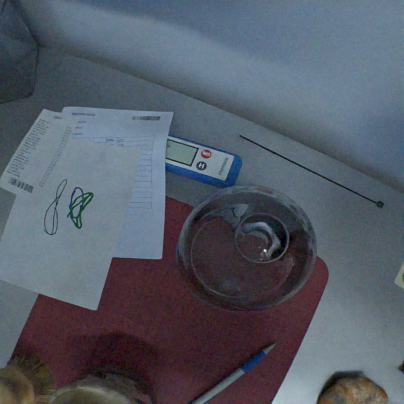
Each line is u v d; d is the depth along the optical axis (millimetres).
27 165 417
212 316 372
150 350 361
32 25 452
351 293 380
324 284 381
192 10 310
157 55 416
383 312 373
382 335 366
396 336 365
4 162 419
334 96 341
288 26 278
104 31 406
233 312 373
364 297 378
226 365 357
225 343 364
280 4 256
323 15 246
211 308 374
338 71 302
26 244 391
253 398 347
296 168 419
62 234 393
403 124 322
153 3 320
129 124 422
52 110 439
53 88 449
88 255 386
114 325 367
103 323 368
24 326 364
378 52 253
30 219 399
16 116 437
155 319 370
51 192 407
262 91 395
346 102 340
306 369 357
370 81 292
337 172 419
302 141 461
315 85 340
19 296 375
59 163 417
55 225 396
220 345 363
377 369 355
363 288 381
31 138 427
